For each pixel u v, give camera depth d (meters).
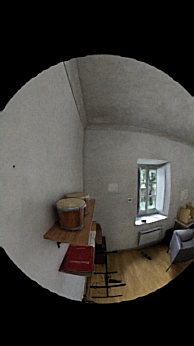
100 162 1.773
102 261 1.341
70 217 0.442
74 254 0.565
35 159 0.356
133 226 1.826
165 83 0.410
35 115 0.283
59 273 0.352
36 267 0.189
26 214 0.268
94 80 0.610
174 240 1.131
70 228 0.445
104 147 1.770
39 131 0.354
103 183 1.782
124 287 0.727
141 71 0.375
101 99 0.972
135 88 0.693
